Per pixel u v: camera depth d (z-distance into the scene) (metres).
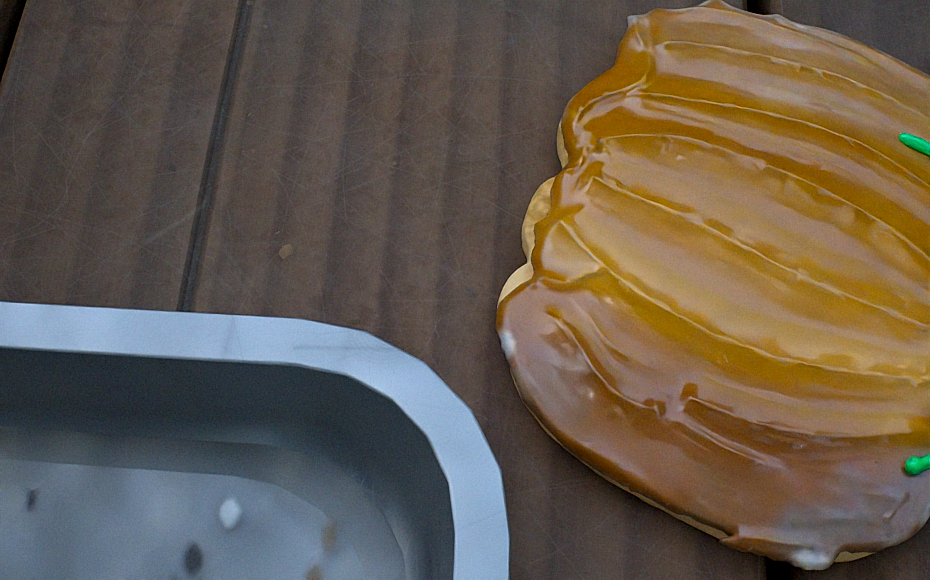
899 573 0.199
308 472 0.199
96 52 0.237
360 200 0.225
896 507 0.194
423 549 0.190
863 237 0.213
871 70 0.231
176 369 0.188
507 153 0.230
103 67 0.235
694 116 0.222
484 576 0.174
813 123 0.222
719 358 0.202
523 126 0.233
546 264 0.210
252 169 0.227
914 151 0.222
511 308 0.207
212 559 0.193
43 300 0.213
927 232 0.214
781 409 0.199
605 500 0.203
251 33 0.240
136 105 0.232
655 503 0.199
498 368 0.212
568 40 0.242
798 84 0.228
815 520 0.193
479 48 0.241
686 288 0.207
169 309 0.214
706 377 0.201
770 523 0.193
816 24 0.248
